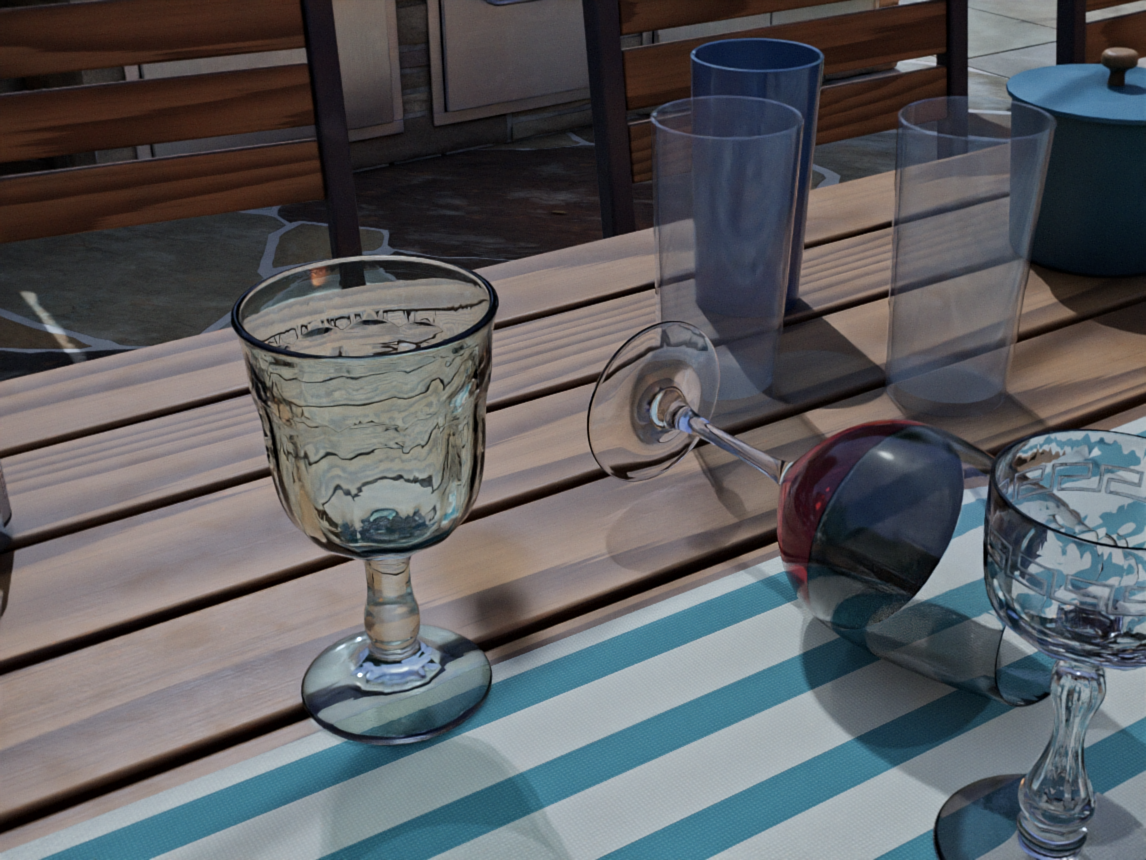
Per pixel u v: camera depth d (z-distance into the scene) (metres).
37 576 0.646
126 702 0.569
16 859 0.493
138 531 0.679
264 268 2.962
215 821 0.508
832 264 0.961
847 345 0.850
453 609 0.621
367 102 3.392
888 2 4.170
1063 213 0.923
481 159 3.567
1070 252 0.933
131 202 1.430
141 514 0.692
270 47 1.438
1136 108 0.889
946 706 0.560
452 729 0.550
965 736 0.545
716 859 0.491
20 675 0.584
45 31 1.359
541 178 3.436
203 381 0.816
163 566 0.653
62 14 1.360
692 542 0.666
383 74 3.387
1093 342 0.851
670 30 3.766
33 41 1.358
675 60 1.522
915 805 0.513
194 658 0.593
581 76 3.677
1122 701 0.562
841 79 4.186
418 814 0.511
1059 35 1.890
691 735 0.546
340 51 3.308
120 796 0.522
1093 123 0.884
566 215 3.213
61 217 1.410
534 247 3.045
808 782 0.524
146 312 2.765
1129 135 0.882
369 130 3.444
